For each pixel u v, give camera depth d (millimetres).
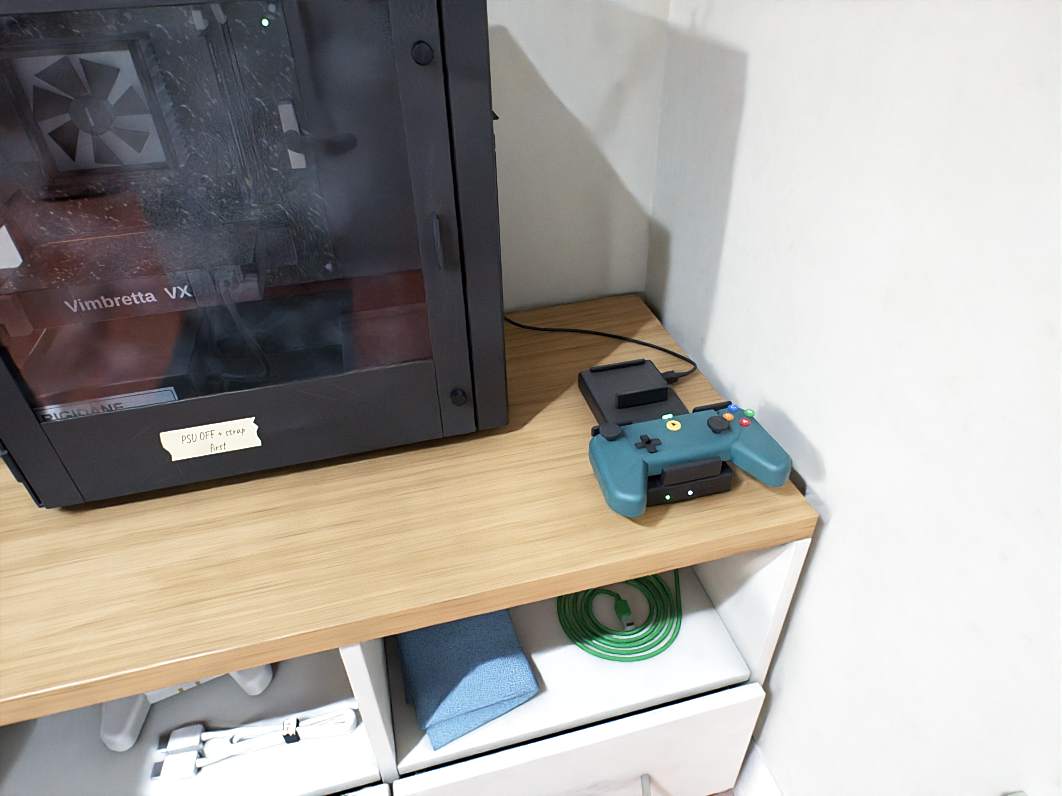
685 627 732
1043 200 344
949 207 401
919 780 514
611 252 839
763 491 574
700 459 551
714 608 750
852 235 485
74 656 465
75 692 453
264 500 581
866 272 478
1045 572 379
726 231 656
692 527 544
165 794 608
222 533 552
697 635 724
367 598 497
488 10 651
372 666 562
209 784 614
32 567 528
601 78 714
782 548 588
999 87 357
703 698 676
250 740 629
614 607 751
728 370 699
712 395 685
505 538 540
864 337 491
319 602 495
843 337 514
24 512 577
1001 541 405
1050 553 374
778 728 725
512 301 843
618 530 544
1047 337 355
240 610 491
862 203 470
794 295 565
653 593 763
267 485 596
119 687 461
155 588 509
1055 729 390
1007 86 353
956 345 413
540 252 814
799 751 689
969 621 440
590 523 550
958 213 395
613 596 761
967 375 408
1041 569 381
